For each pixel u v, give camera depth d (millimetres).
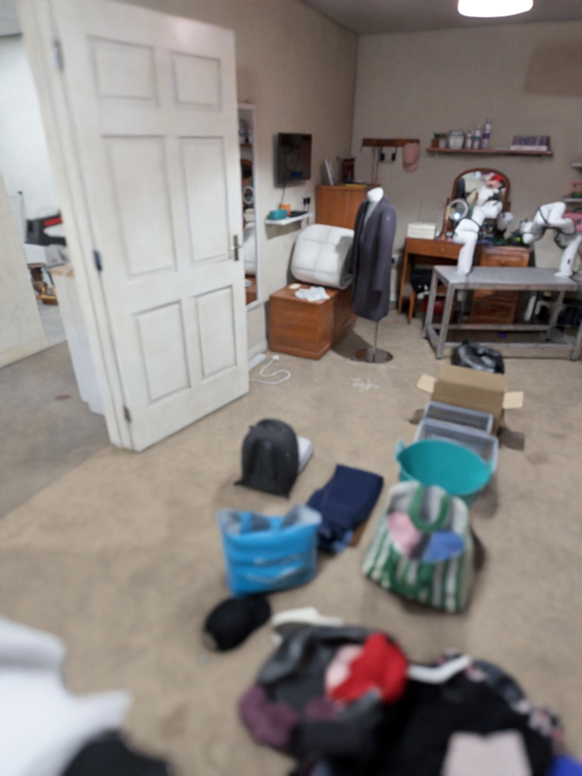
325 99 3864
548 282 3433
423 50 4002
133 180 2058
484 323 4344
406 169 4447
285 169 3370
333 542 1962
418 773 1173
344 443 2670
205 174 2358
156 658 1548
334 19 3665
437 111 4151
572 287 3439
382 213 3040
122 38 1835
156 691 1455
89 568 1867
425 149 4145
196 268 2488
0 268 3326
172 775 709
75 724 797
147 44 1920
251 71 2866
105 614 1688
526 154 4006
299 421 2871
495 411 2611
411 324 4430
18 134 4862
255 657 1557
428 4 3217
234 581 1709
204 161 2329
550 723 1362
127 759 733
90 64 1770
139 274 2236
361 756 1158
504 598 1775
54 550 1945
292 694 1313
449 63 3963
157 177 2148
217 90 2273
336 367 3563
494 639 1627
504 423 2888
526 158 4018
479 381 2797
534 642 1619
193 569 1872
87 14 1711
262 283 3571
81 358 2741
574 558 1952
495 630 1657
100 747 749
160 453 2557
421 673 1329
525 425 2871
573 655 1579
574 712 1419
